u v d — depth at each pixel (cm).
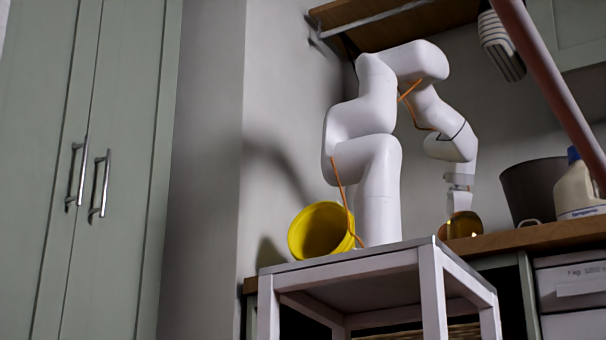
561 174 210.4
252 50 239.8
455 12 271.9
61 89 194.5
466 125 215.5
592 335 165.6
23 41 187.4
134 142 213.7
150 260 208.1
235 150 223.5
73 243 186.1
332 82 286.0
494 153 254.8
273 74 248.2
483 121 260.9
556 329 169.3
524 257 174.8
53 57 194.5
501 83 262.9
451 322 224.0
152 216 212.4
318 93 273.9
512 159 251.1
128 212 205.8
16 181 176.7
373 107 181.6
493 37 226.3
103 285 192.8
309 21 279.5
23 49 186.8
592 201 188.7
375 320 179.9
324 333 233.9
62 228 184.1
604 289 164.6
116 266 198.0
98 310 189.8
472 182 227.9
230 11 245.1
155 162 218.3
